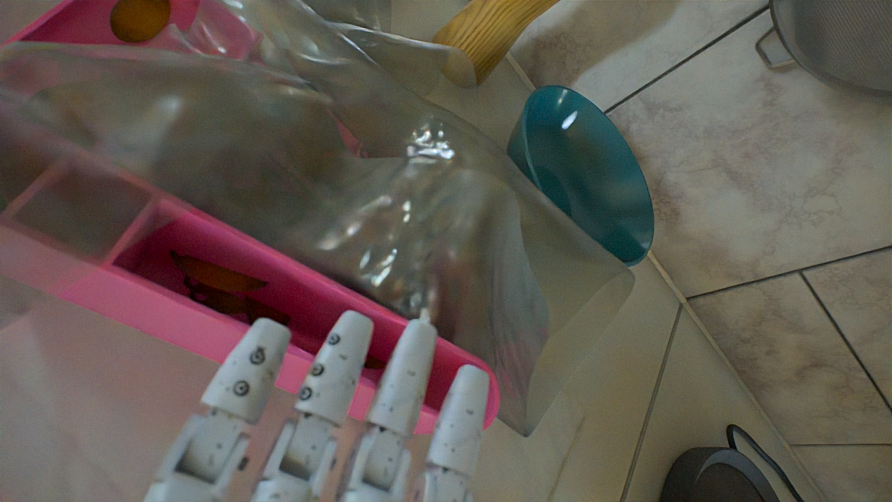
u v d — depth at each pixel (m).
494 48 0.325
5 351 0.152
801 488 0.458
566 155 0.377
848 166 0.317
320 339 0.204
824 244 0.351
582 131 0.370
